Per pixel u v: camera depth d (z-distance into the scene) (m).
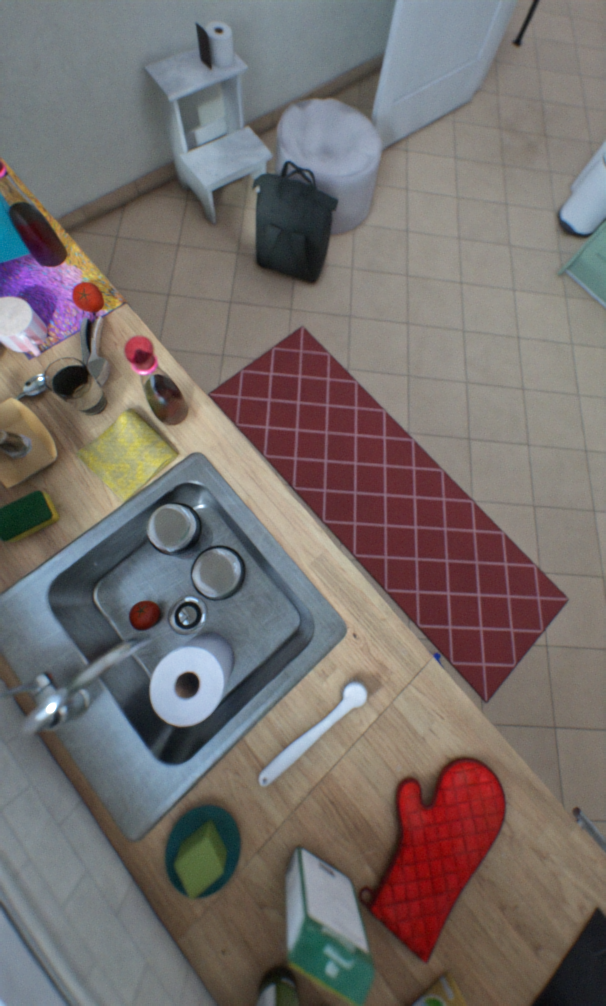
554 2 3.024
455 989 0.645
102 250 2.046
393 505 1.835
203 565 0.781
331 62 2.364
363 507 1.817
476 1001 0.674
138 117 1.890
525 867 0.733
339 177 1.951
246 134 2.027
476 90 2.674
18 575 0.776
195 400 0.911
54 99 1.640
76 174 1.893
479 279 2.251
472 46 2.292
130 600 0.940
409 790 0.724
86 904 0.571
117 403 0.890
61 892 0.552
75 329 0.927
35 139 1.695
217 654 0.754
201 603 0.953
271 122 2.374
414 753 0.763
